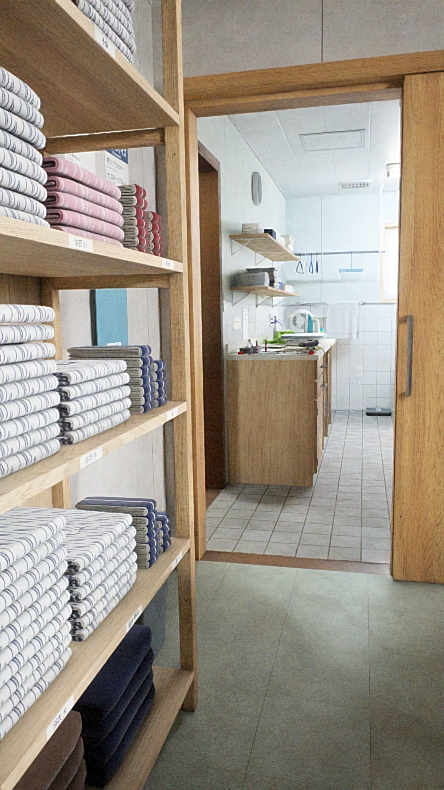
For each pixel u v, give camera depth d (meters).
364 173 5.529
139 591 1.319
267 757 1.520
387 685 1.804
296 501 3.570
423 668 1.887
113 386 1.214
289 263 6.765
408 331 2.294
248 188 4.543
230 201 3.943
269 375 3.828
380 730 1.611
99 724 1.255
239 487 3.874
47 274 1.518
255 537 3.009
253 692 1.781
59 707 0.933
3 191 0.839
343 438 5.315
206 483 3.864
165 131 1.488
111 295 2.035
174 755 1.532
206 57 2.426
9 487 0.808
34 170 0.904
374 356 6.697
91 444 1.068
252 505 3.509
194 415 2.643
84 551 1.125
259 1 2.352
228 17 2.386
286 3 2.331
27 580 0.909
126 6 1.270
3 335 0.839
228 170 3.872
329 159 4.998
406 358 2.360
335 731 1.610
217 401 3.771
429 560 2.450
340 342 6.759
